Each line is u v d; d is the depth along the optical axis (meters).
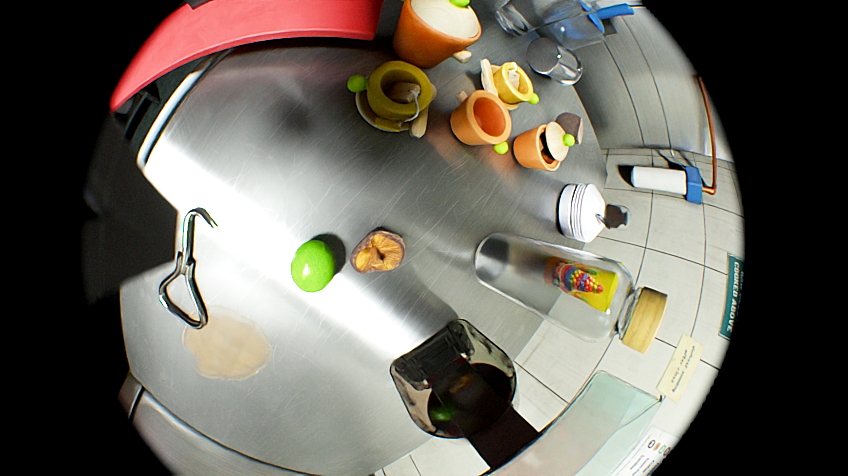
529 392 0.320
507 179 0.230
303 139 0.146
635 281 0.265
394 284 0.202
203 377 0.131
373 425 0.238
